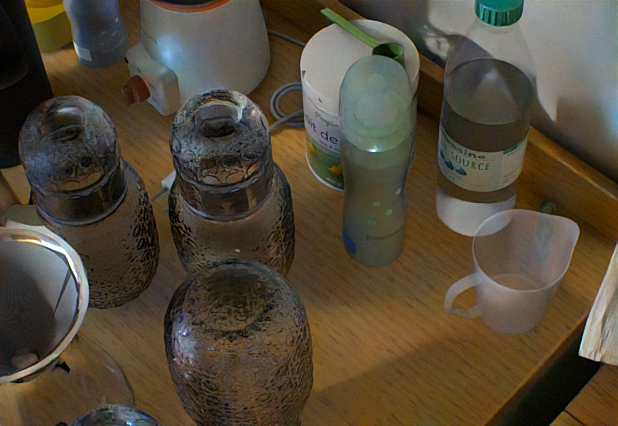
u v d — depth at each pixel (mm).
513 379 921
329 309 967
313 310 967
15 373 718
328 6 1100
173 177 1037
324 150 1002
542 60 963
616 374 941
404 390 920
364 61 964
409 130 997
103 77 1132
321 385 925
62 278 780
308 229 1015
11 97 1003
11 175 1064
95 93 1120
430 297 969
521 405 980
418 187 1037
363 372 931
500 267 984
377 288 977
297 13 1143
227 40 1031
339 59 966
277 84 1117
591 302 960
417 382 923
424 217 1018
